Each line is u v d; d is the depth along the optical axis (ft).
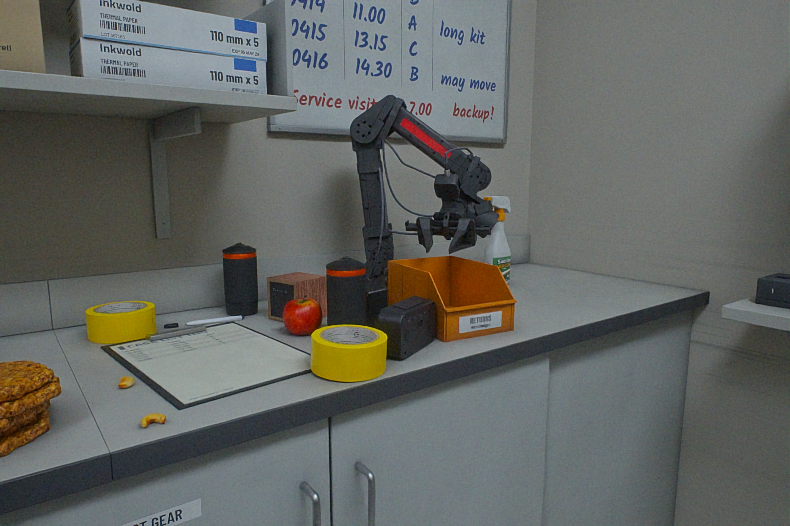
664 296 4.134
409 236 4.795
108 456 1.793
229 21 2.840
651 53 4.516
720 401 4.343
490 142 5.159
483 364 2.832
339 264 2.889
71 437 1.902
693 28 4.238
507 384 3.042
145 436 1.911
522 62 5.358
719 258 4.247
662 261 4.609
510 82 5.295
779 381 3.999
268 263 3.976
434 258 3.654
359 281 2.904
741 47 3.989
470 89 4.943
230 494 2.122
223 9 3.606
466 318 3.035
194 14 2.731
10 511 1.647
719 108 4.145
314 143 4.129
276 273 4.024
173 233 3.601
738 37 3.998
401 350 2.663
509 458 3.139
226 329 3.178
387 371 2.547
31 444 1.853
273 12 2.988
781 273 3.627
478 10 4.878
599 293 4.234
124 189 3.392
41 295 3.158
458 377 2.733
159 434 1.926
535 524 3.380
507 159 5.410
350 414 2.419
